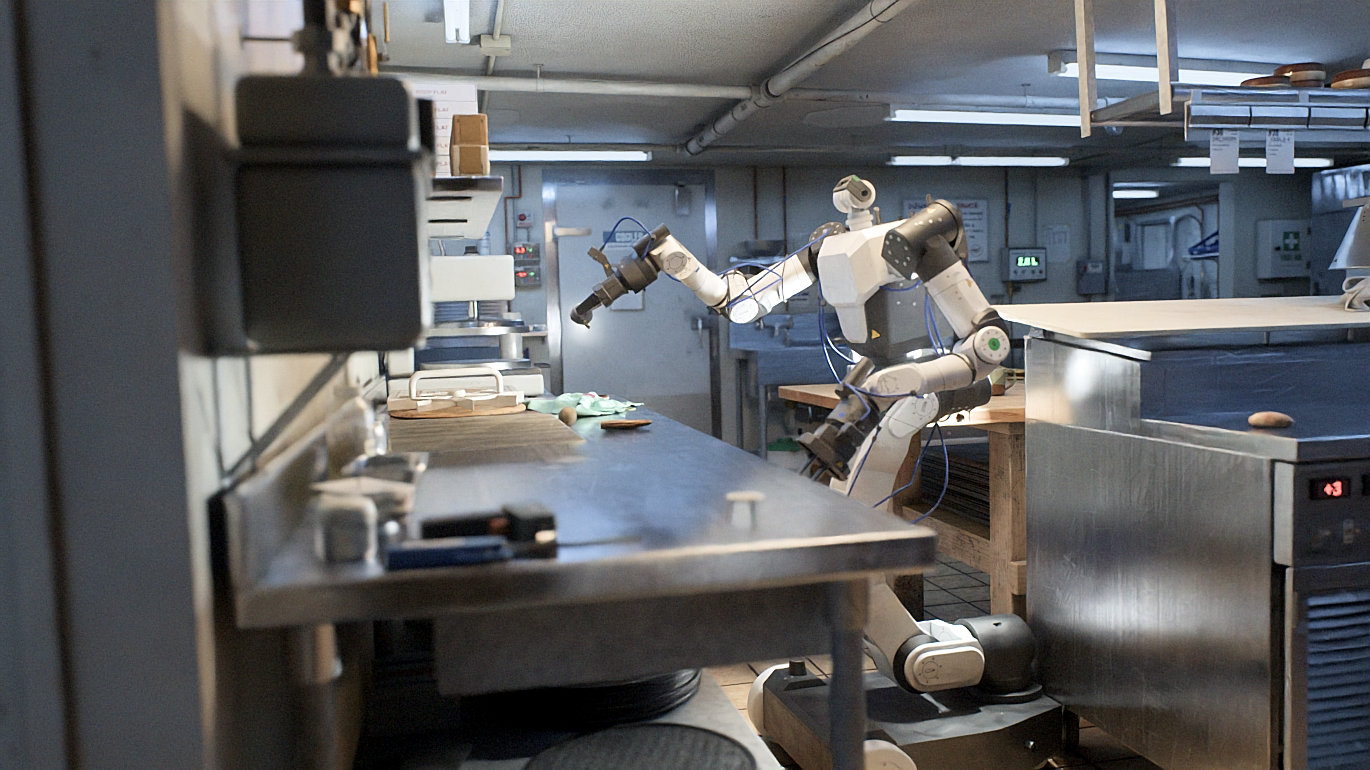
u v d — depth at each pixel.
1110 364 2.299
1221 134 2.295
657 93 4.143
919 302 2.408
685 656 1.296
